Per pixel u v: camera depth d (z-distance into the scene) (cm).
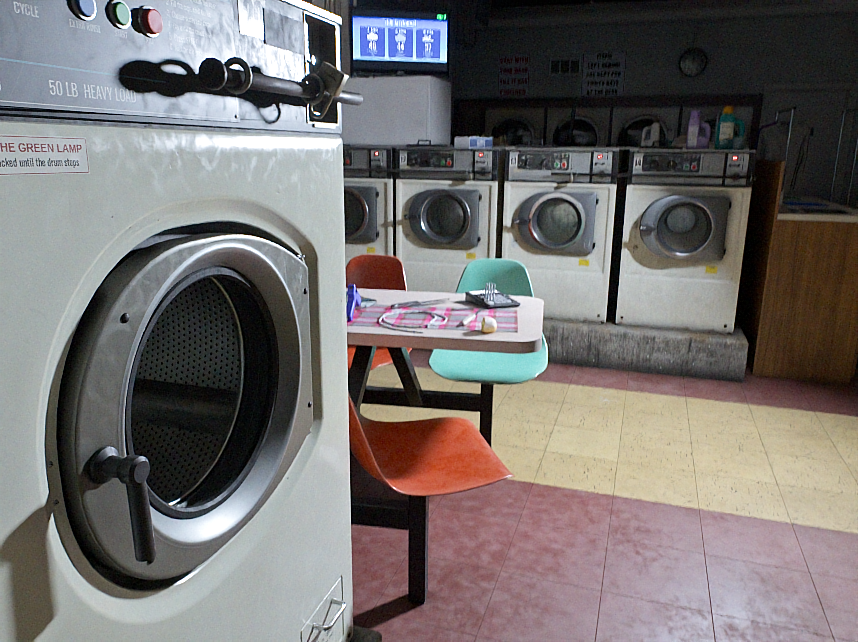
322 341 124.1
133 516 73.6
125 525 78.8
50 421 69.3
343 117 480.2
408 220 437.5
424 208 429.3
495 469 175.1
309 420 121.5
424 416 330.9
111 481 76.1
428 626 185.3
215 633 99.1
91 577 76.6
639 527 235.2
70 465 71.2
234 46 91.2
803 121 834.9
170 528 88.2
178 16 80.3
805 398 360.7
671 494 258.1
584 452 293.2
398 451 191.7
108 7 70.2
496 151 408.0
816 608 194.4
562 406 345.7
